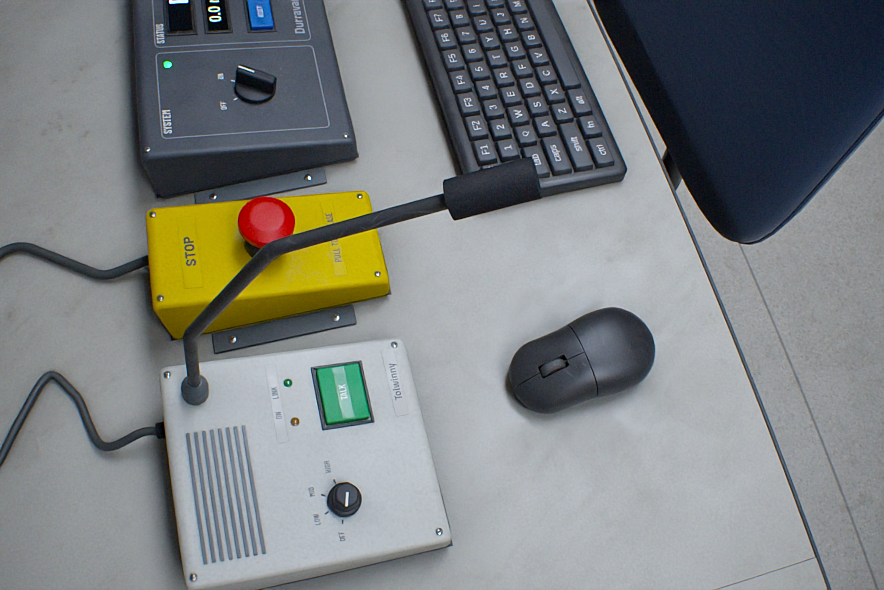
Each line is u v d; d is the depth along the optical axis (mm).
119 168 691
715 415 609
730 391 617
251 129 655
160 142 630
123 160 694
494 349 627
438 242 666
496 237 669
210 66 676
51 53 747
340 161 691
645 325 611
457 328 634
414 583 553
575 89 712
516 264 659
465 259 660
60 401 600
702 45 743
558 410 594
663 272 659
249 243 598
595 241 670
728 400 614
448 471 587
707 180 783
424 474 552
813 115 624
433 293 646
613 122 722
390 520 533
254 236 571
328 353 577
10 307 632
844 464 1347
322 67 702
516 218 677
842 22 566
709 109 753
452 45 724
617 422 605
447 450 593
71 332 625
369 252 626
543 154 685
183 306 575
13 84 730
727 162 743
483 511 575
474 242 667
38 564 548
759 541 568
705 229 1538
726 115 729
